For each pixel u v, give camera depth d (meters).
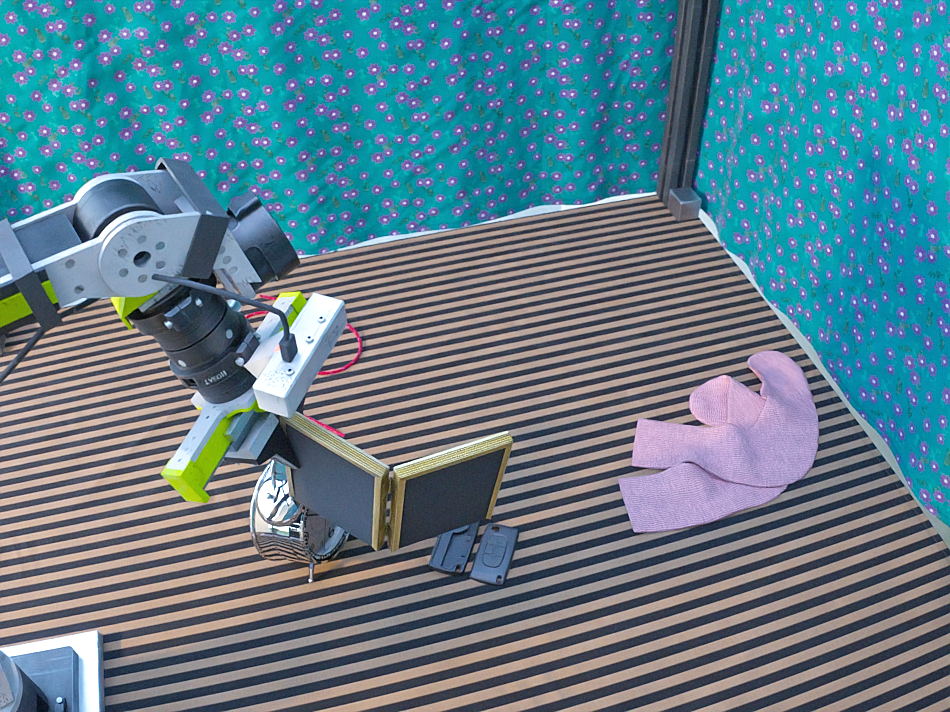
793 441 0.967
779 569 0.851
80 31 0.925
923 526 0.880
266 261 0.574
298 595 0.840
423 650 0.796
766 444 0.963
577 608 0.827
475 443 0.646
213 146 1.087
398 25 1.040
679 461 0.942
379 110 1.121
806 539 0.876
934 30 0.736
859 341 0.974
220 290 0.507
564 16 1.099
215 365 0.579
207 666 0.781
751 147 1.111
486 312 1.144
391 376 1.061
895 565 0.847
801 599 0.824
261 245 0.565
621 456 0.965
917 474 0.902
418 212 1.251
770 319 1.128
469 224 1.285
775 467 0.938
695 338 1.103
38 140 1.004
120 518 0.906
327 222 1.212
